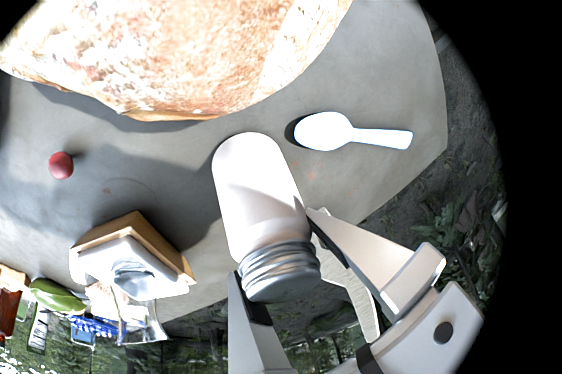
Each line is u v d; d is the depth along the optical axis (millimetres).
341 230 76
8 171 120
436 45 466
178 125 132
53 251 224
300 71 67
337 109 130
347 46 93
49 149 121
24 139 106
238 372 64
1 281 224
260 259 82
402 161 172
